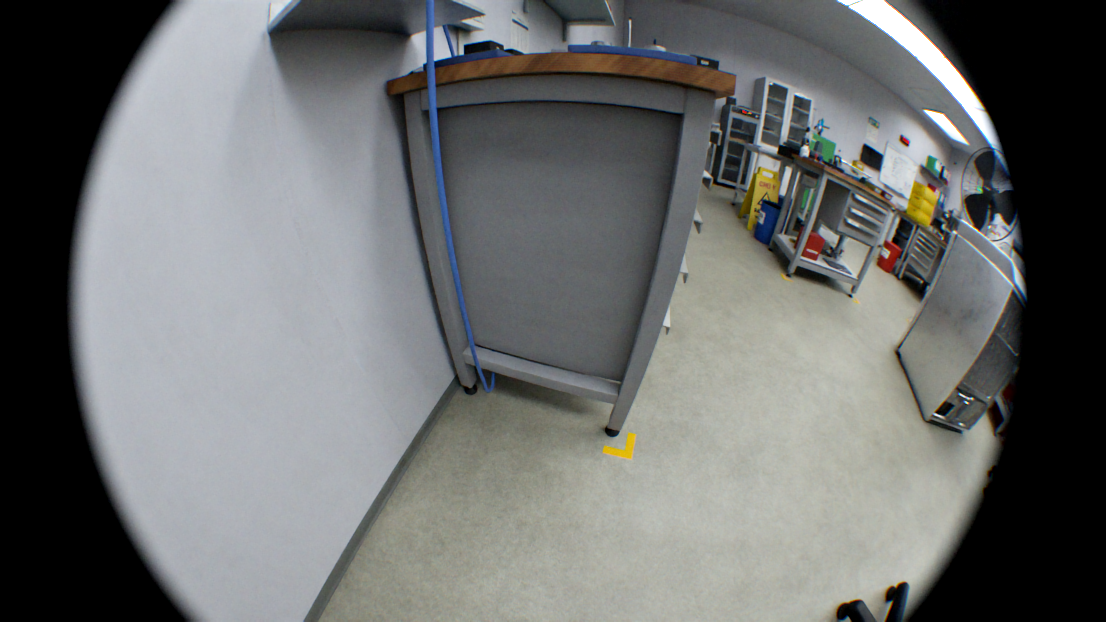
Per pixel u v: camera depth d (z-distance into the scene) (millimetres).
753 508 533
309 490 347
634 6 2748
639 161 395
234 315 228
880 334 1048
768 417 764
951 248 431
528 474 676
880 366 849
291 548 268
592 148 407
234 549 149
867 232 1105
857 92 1945
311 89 246
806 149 1302
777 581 340
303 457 345
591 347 647
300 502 320
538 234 526
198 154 128
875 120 1996
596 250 508
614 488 641
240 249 225
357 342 472
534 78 331
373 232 463
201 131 120
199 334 175
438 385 787
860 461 523
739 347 1042
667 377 937
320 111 278
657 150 376
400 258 551
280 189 263
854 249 2293
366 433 512
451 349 759
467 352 755
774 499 536
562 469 689
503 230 544
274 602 168
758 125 2871
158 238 104
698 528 524
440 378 792
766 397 831
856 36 1011
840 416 698
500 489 638
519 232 536
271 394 291
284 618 165
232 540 154
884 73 1214
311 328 365
